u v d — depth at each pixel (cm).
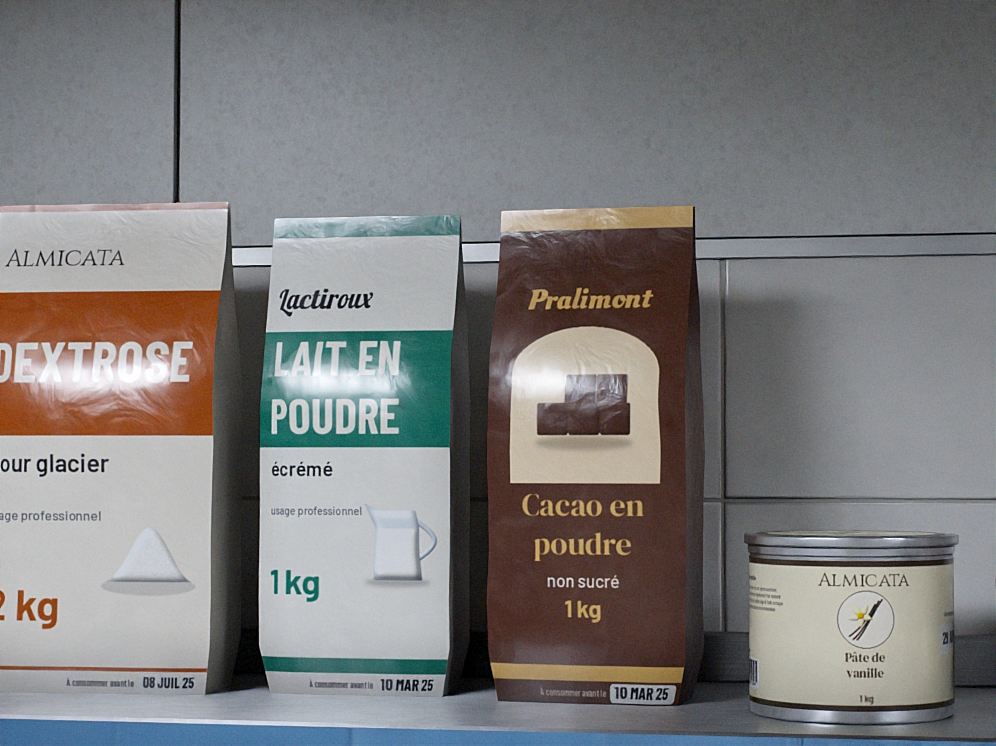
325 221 147.3
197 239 146.8
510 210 156.5
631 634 136.6
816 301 152.2
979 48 150.8
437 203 157.6
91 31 163.1
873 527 150.8
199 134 161.1
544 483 138.2
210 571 142.4
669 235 140.3
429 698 141.0
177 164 162.3
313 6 159.9
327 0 159.7
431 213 157.6
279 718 130.0
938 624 128.9
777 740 122.7
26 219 148.7
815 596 127.7
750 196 153.4
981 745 120.6
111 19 162.8
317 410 143.2
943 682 129.2
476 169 157.1
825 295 152.1
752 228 153.2
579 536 137.5
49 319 145.7
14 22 164.3
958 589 149.6
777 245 152.6
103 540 142.9
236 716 130.9
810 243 152.1
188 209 147.3
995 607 149.1
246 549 159.2
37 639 143.4
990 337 149.9
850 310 151.7
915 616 127.7
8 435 144.2
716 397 153.2
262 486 144.1
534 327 140.3
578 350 138.9
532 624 138.2
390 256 146.0
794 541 128.3
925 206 151.1
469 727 126.3
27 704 137.2
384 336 143.8
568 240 142.0
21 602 143.6
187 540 142.4
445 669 141.6
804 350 152.2
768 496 152.3
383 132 158.5
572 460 137.9
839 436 151.5
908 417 150.7
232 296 148.9
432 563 141.5
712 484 153.0
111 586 142.7
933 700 128.3
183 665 142.4
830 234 152.2
